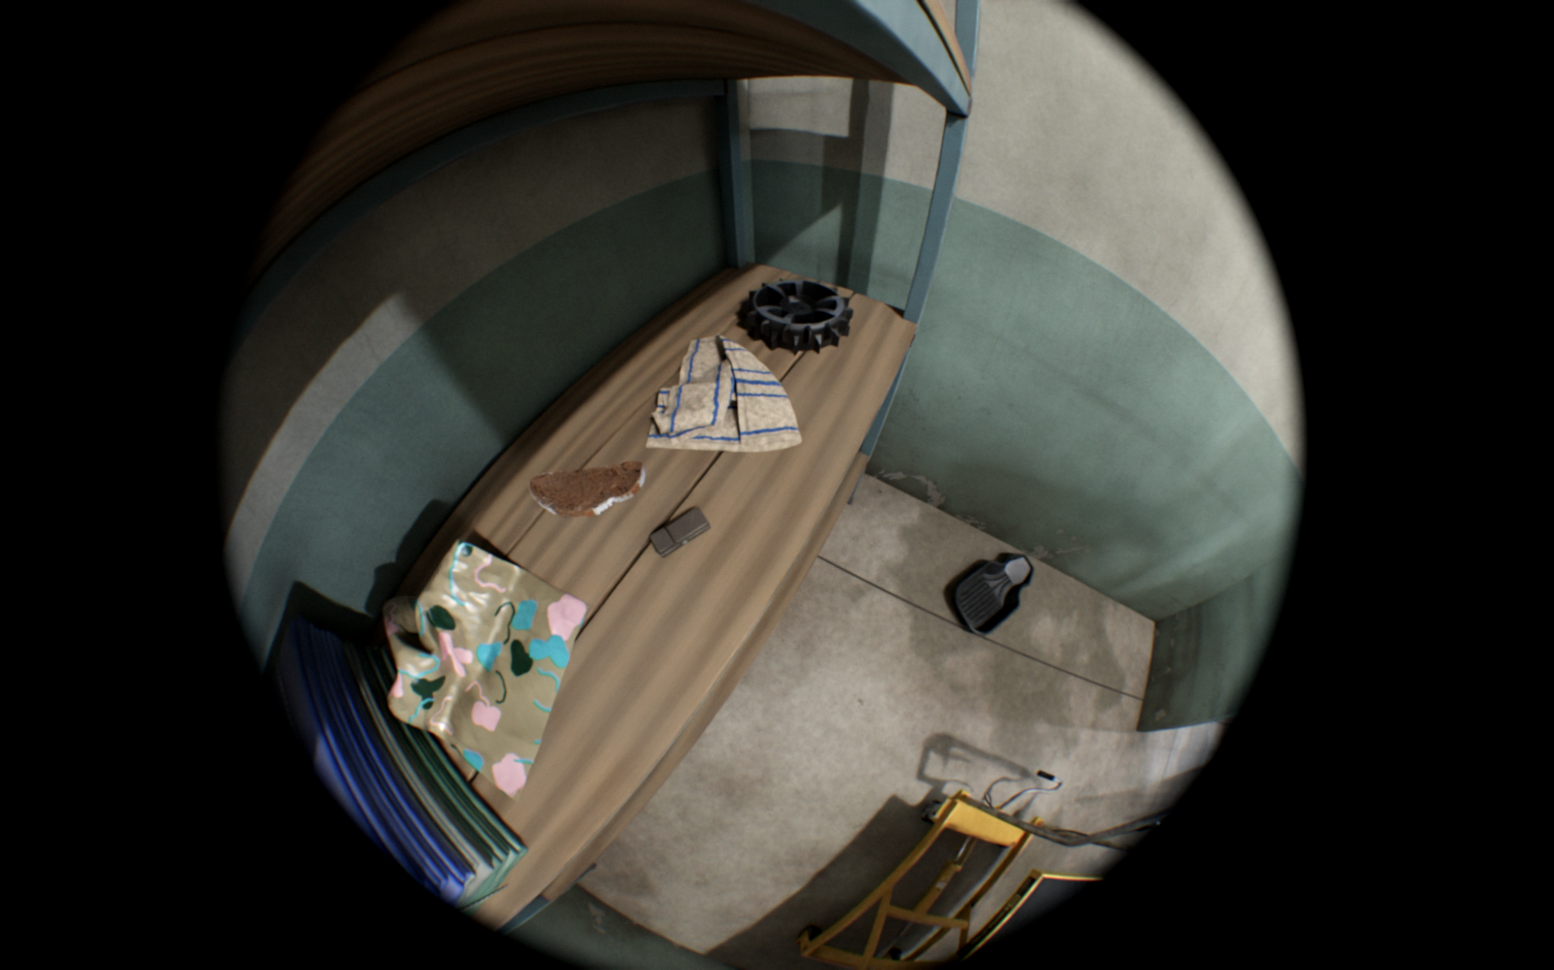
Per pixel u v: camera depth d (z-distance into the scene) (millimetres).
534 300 438
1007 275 561
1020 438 819
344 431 226
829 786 718
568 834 179
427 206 218
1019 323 617
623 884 449
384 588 317
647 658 317
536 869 132
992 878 310
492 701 263
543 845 160
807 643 1006
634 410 521
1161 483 540
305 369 150
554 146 315
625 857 530
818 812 663
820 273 840
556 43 80
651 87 324
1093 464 693
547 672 293
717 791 718
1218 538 404
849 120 491
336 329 177
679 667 313
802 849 579
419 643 247
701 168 572
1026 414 759
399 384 290
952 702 837
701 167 570
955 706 827
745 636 334
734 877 511
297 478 161
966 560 1128
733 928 352
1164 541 604
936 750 746
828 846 579
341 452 227
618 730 268
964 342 744
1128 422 547
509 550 387
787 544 392
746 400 486
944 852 489
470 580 305
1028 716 743
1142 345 422
